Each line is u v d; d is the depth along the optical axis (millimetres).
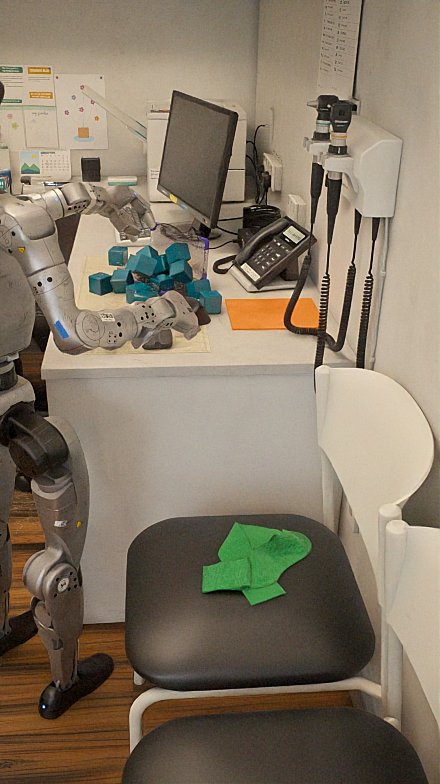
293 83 2326
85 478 1508
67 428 1444
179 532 1510
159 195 2810
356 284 1673
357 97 1630
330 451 1512
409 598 1070
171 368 1621
